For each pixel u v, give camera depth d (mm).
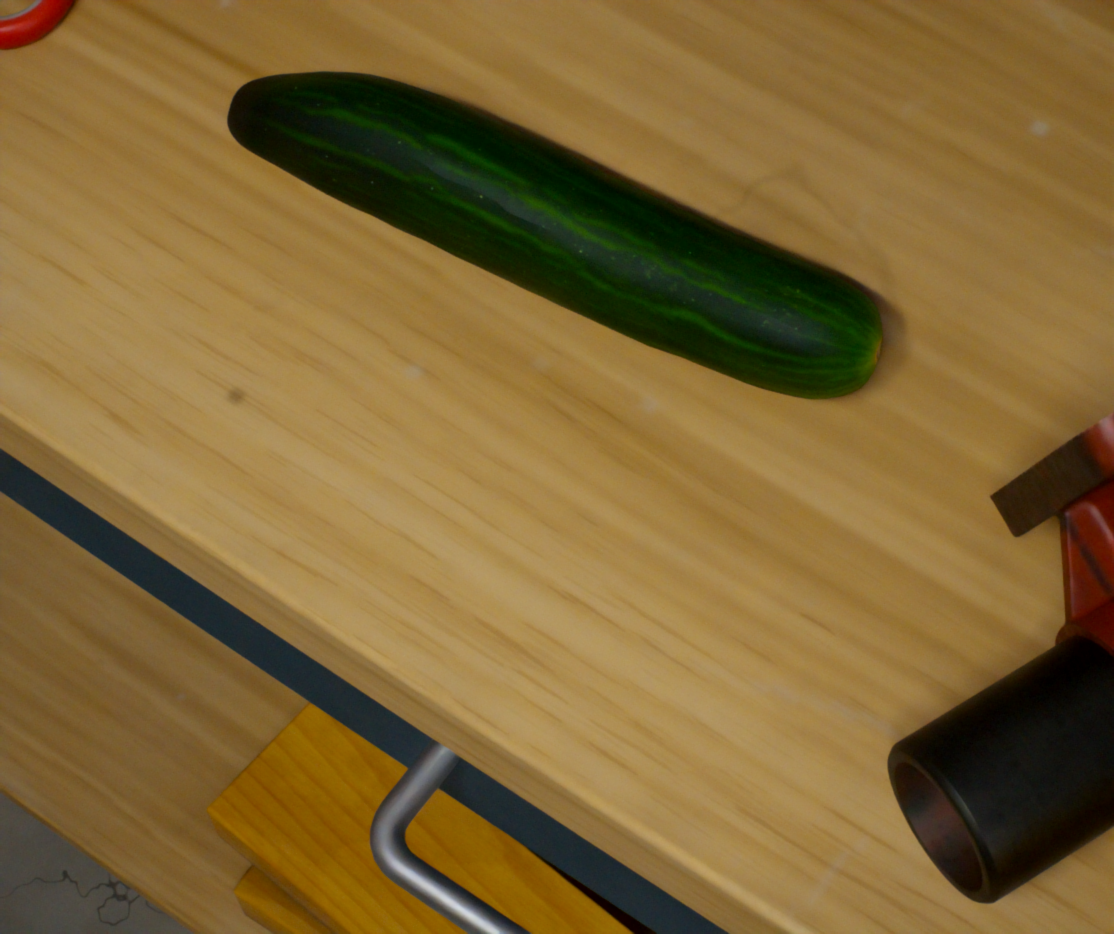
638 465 749
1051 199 781
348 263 784
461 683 723
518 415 758
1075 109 795
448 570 738
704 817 701
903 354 760
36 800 1492
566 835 790
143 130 810
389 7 826
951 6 814
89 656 1531
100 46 826
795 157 792
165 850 1475
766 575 732
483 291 777
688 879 705
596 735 714
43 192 802
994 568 729
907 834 696
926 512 738
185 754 1500
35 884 1659
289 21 826
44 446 768
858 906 688
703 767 708
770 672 719
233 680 1519
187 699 1515
